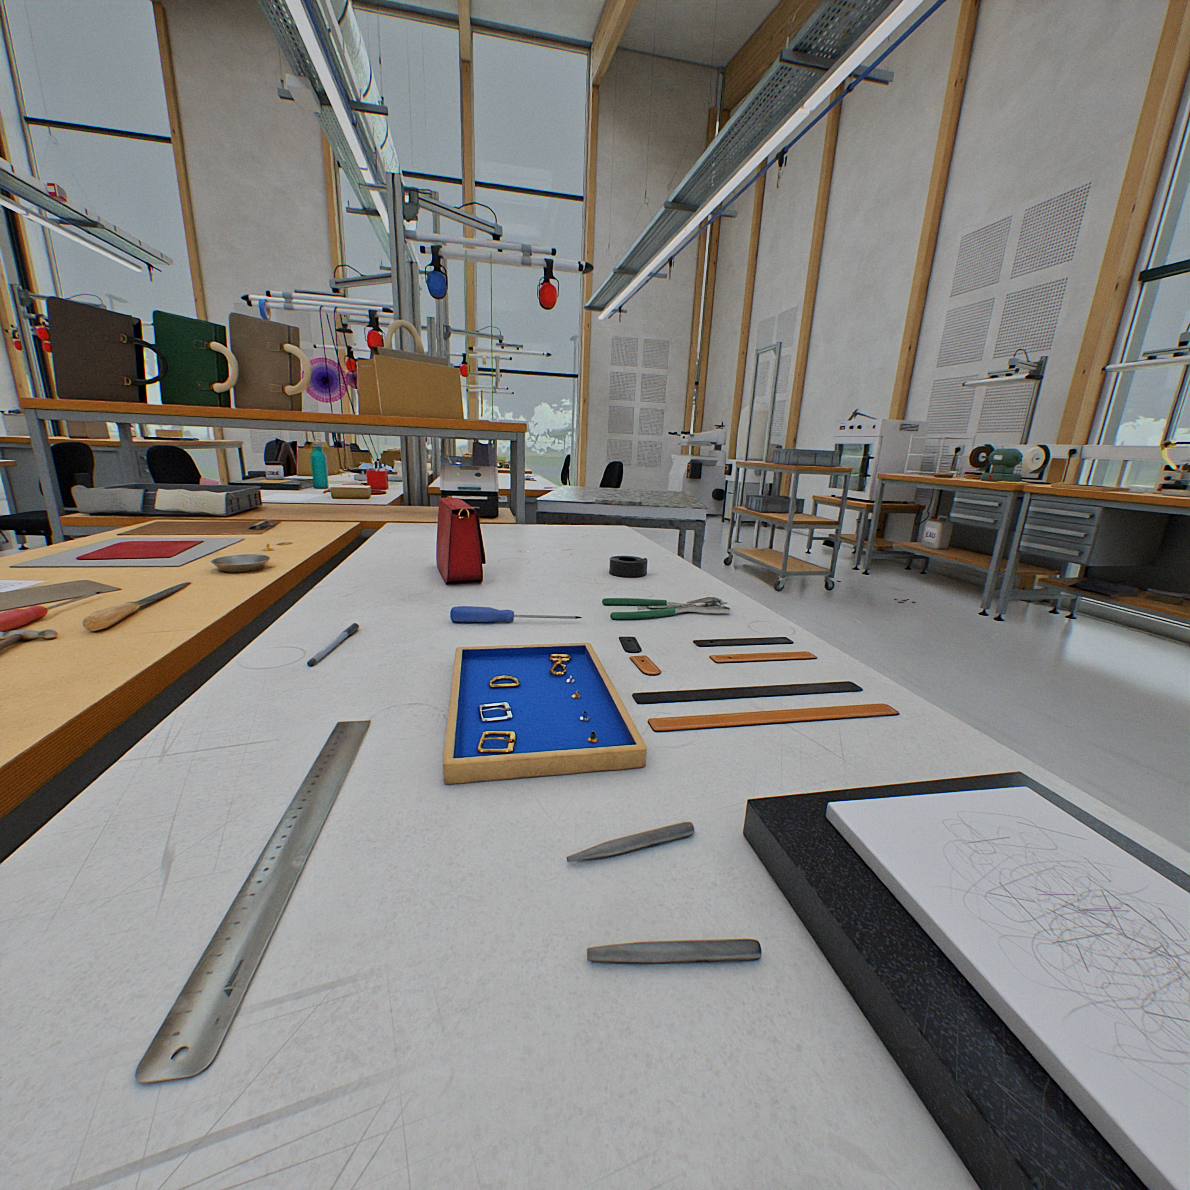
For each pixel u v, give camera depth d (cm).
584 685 61.1
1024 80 426.7
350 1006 26.4
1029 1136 19.9
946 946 26.9
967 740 54.2
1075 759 197.9
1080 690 259.3
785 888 33.8
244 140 806.0
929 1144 22.0
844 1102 23.3
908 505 506.5
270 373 174.5
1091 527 311.2
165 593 88.0
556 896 33.3
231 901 31.9
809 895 31.3
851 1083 24.1
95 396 169.2
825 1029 26.3
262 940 29.3
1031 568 396.5
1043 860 32.2
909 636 327.5
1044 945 26.5
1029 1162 19.2
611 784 44.6
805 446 721.5
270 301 300.5
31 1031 24.7
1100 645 326.4
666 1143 21.7
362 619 81.9
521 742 48.9
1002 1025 23.8
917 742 53.4
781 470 413.9
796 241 734.5
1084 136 385.3
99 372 167.8
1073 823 35.6
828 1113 22.9
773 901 33.7
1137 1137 19.0
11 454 431.4
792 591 422.8
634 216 941.1
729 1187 20.5
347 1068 23.8
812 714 57.7
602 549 145.9
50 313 161.1
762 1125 22.4
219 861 34.9
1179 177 350.4
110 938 29.3
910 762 49.8
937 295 510.6
